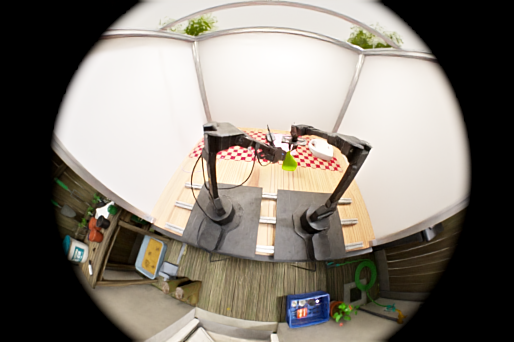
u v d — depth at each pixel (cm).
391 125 38.3
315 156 90.0
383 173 46.6
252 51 59.8
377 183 50.9
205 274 85.5
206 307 61.2
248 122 114.3
